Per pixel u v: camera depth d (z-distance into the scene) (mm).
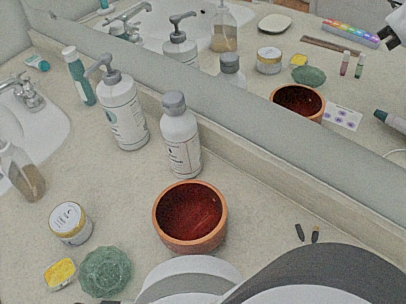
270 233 467
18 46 973
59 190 558
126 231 490
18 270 451
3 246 482
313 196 452
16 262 461
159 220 458
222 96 486
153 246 469
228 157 555
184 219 488
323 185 438
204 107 541
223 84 466
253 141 505
